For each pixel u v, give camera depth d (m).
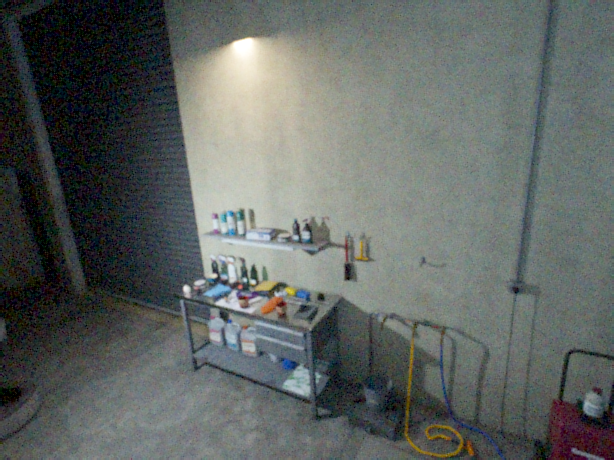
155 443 2.549
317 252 2.873
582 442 1.841
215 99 2.972
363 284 2.736
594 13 1.676
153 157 3.869
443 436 2.447
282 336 2.619
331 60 2.379
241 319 3.580
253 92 2.762
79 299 5.159
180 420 2.752
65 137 4.656
